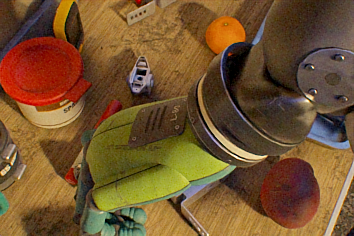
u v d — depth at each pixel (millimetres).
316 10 236
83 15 892
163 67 837
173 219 707
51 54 752
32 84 726
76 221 385
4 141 673
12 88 713
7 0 761
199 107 298
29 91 720
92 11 897
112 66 838
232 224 704
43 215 711
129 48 857
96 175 342
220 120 285
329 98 247
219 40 812
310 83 245
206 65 839
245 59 296
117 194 325
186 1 909
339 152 760
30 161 752
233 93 277
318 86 245
